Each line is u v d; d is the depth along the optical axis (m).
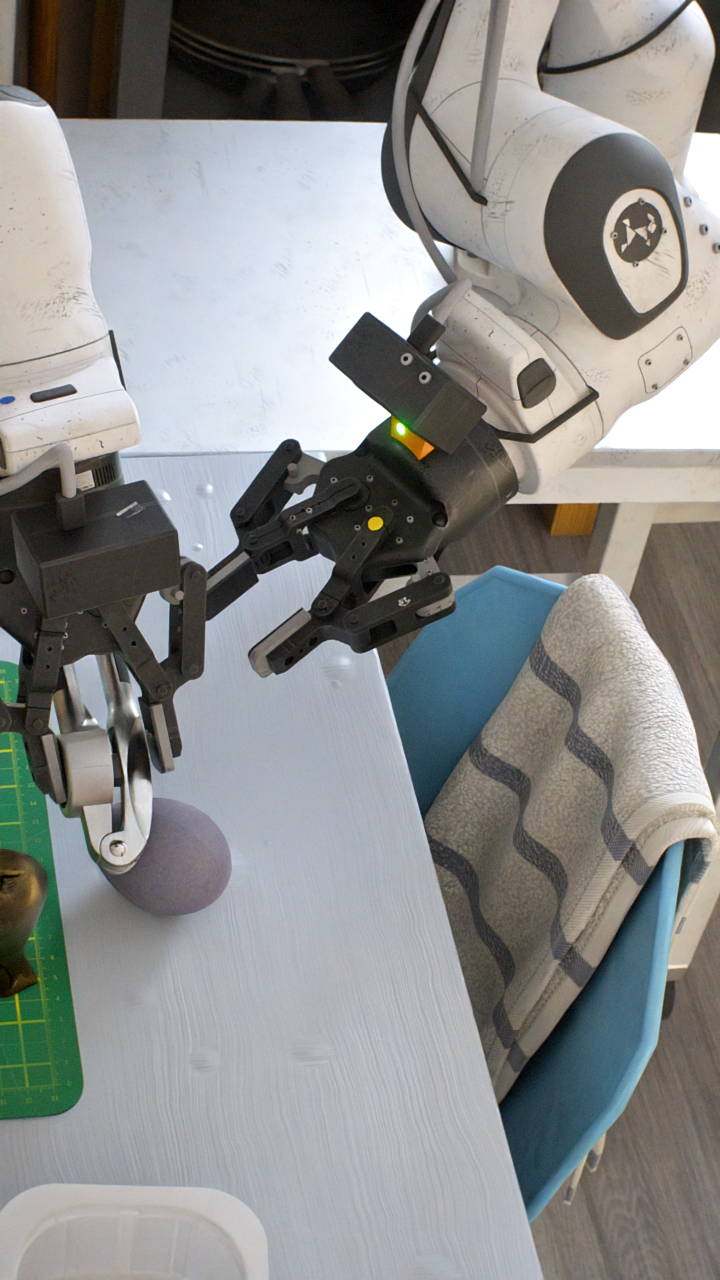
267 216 1.629
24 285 1.017
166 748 1.122
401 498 1.164
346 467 1.180
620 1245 1.886
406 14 2.288
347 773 1.241
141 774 1.127
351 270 1.597
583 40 1.442
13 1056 1.083
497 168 1.131
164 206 1.622
